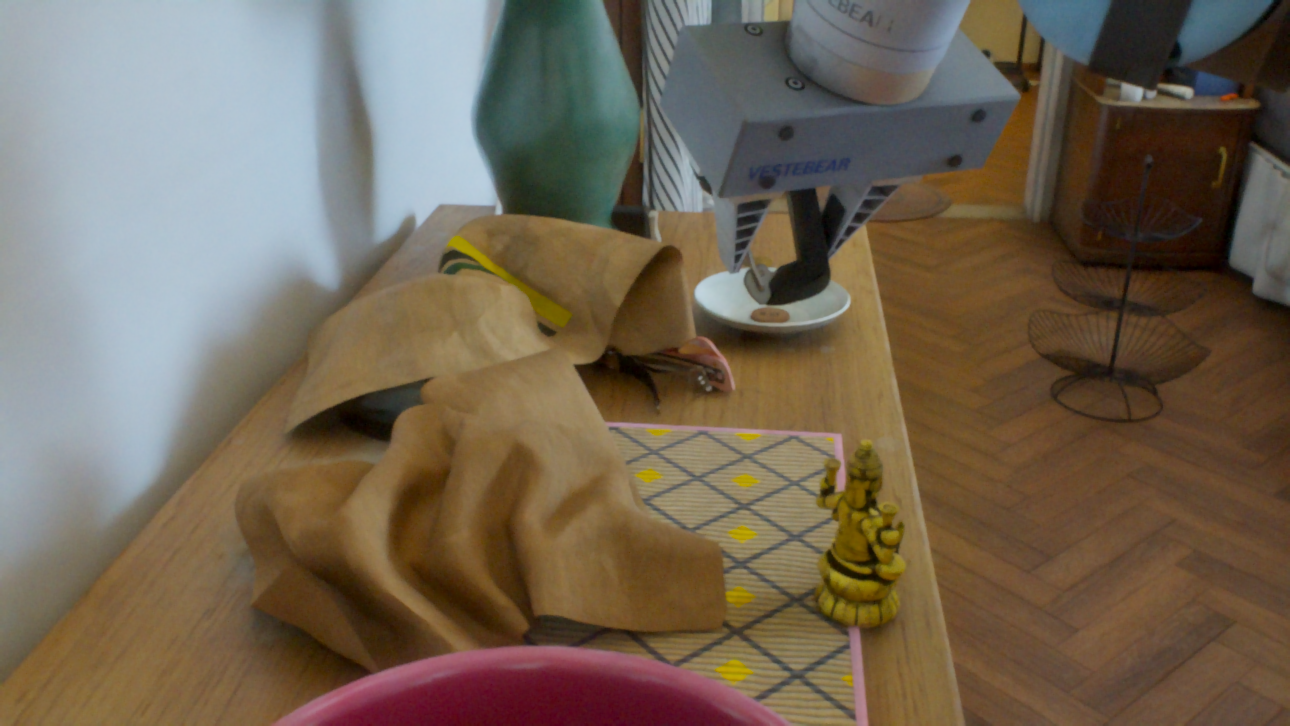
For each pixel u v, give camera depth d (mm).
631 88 826
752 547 514
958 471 2176
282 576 432
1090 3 266
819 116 446
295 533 447
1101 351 2672
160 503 594
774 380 679
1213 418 2370
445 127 1083
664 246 665
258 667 447
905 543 525
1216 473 2171
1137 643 1719
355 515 435
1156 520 2023
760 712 241
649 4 1227
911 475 580
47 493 499
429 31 1020
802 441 603
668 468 577
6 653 476
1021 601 1812
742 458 587
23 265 476
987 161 4180
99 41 523
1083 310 2898
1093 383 2519
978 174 4026
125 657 453
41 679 441
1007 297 2979
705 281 769
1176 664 1676
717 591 463
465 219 955
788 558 507
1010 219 3565
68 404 511
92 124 520
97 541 539
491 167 827
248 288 685
